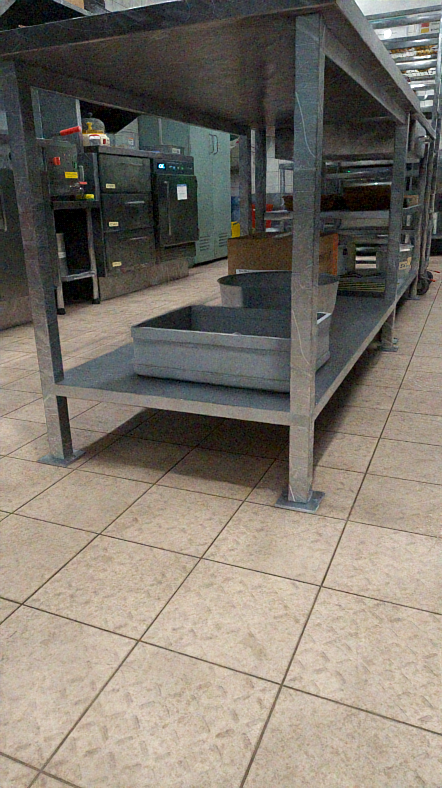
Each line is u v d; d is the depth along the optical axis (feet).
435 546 3.325
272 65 4.027
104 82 4.441
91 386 4.232
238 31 3.178
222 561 3.245
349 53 3.697
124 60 3.762
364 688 2.384
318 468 4.317
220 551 3.336
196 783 2.017
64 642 2.680
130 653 2.609
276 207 21.704
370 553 3.278
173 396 3.967
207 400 3.870
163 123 15.987
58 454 4.532
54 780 2.041
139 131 16.337
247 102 5.569
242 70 4.158
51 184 9.823
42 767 2.094
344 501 3.841
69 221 11.510
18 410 5.705
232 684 2.422
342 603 2.884
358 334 5.570
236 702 2.335
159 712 2.300
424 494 3.901
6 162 8.788
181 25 3.070
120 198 11.647
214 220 17.867
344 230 11.650
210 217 17.573
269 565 3.197
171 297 12.022
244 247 6.478
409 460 4.403
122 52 3.558
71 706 2.339
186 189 14.026
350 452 4.568
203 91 4.931
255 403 3.788
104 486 4.136
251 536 3.475
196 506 3.831
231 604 2.899
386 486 4.022
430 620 2.752
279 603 2.896
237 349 3.983
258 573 3.132
